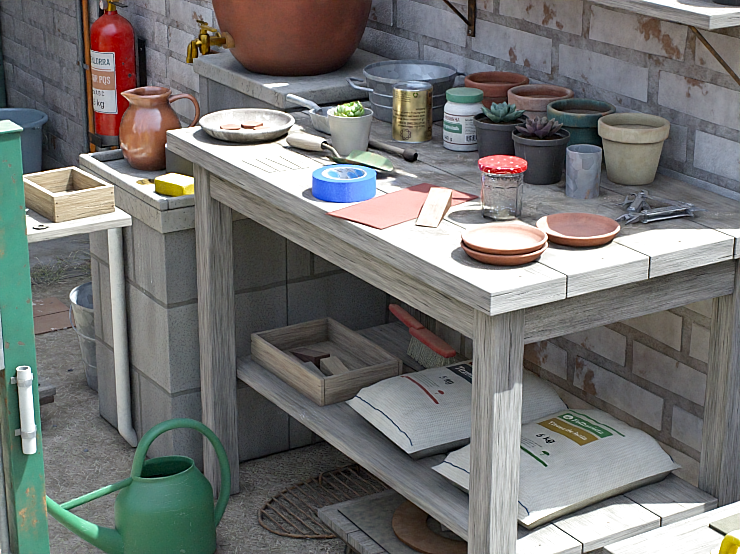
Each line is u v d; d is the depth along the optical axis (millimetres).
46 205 2957
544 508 2855
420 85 3332
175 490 3276
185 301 3578
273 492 3653
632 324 3294
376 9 3897
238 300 3651
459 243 2711
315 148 3200
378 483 3696
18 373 2867
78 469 3757
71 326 4587
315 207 2910
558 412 3115
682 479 3053
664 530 2327
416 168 3134
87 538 3248
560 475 2896
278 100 3569
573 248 2688
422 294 2749
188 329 3603
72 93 5662
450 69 3530
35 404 2922
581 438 2984
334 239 2971
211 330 3482
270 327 3718
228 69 3759
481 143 3137
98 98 5030
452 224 2807
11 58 6115
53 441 3896
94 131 5519
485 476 2669
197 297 3592
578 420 3064
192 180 3566
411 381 3233
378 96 3447
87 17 5387
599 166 2942
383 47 3902
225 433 3577
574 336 3465
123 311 3727
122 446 3872
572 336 3471
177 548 3297
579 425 3039
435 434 3119
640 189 3007
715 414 2949
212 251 3426
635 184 3029
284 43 3612
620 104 3209
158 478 3263
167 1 4882
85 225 2939
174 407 3642
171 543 3288
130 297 3723
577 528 2873
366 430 3250
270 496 3635
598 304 2686
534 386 3238
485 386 2622
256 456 3802
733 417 2935
